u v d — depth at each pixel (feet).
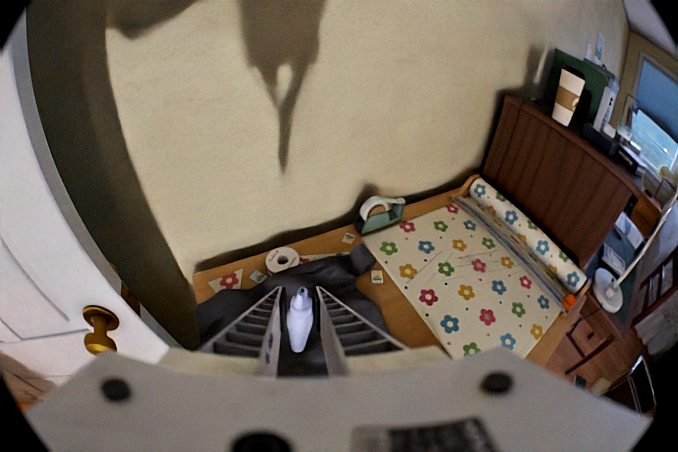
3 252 0.363
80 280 0.660
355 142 1.851
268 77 1.291
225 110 1.292
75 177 0.972
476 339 1.441
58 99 0.681
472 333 1.476
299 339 0.593
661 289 1.467
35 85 0.523
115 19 0.658
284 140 1.587
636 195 1.105
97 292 0.732
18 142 0.294
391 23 1.366
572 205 1.788
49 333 0.681
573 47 2.402
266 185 1.726
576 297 1.495
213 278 1.698
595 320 1.635
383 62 1.535
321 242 2.013
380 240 2.058
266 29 1.110
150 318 1.060
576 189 1.715
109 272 0.785
